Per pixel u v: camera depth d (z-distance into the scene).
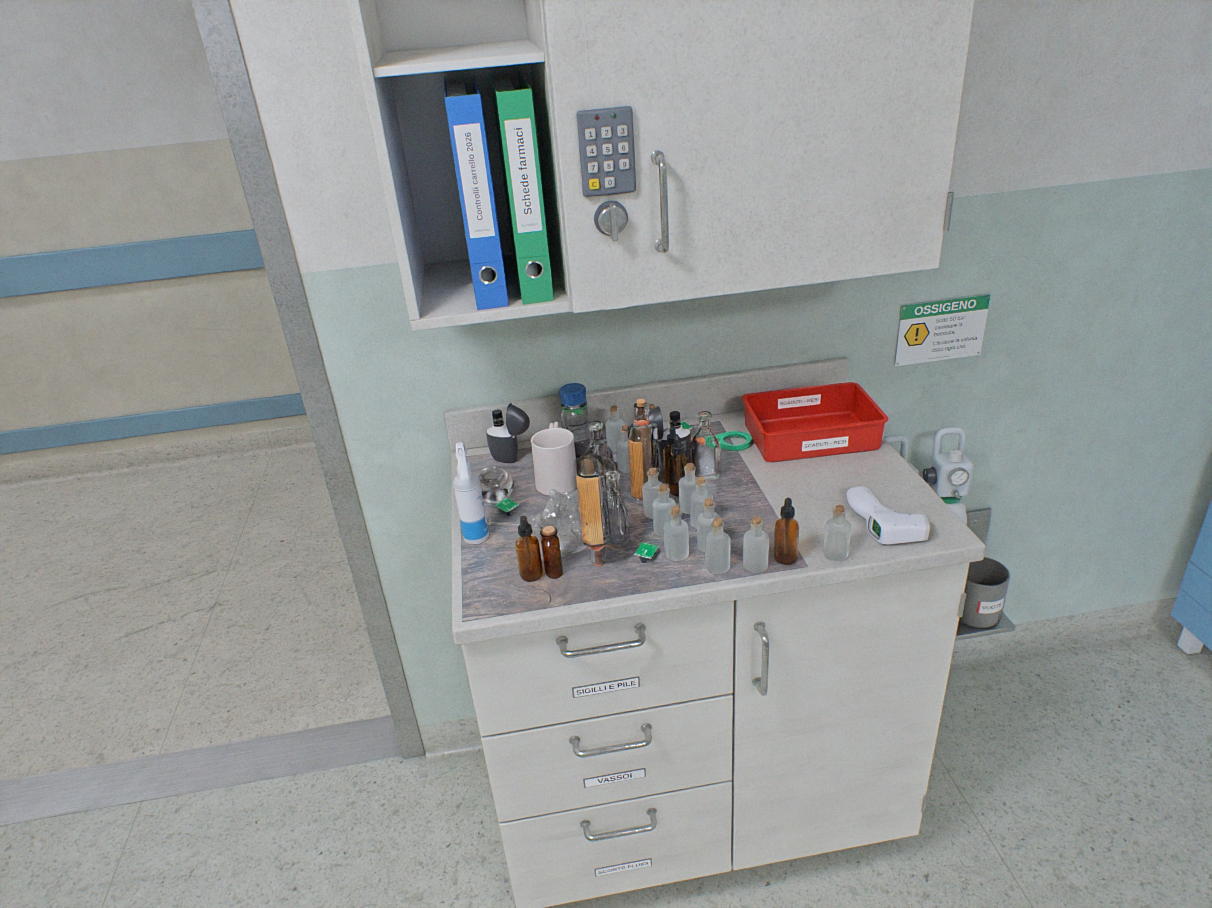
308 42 1.375
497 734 1.445
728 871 1.868
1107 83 1.617
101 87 2.956
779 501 1.517
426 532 1.877
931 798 1.990
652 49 1.156
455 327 1.653
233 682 2.494
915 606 1.443
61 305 3.295
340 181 1.488
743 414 1.813
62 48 2.882
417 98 1.429
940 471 1.845
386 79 1.324
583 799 1.555
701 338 1.748
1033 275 1.797
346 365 1.656
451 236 1.551
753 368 1.802
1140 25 1.572
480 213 1.259
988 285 1.792
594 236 1.271
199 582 2.932
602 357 1.734
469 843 1.975
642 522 1.488
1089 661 2.324
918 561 1.359
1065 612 2.333
